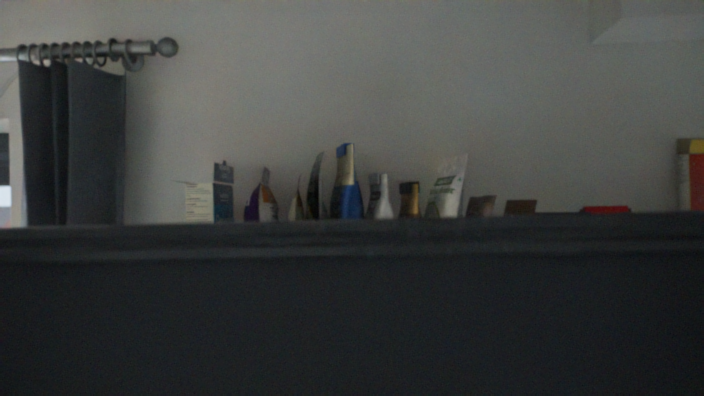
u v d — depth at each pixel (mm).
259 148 1270
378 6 1256
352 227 452
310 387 483
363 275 480
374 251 450
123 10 1297
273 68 1270
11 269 507
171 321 494
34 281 505
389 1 1254
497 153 1232
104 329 499
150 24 1292
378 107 1252
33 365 504
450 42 1243
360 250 451
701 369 456
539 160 1226
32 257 474
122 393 497
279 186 1266
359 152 1254
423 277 476
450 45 1243
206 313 492
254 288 488
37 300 505
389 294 478
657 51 1211
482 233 450
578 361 464
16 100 1313
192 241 470
